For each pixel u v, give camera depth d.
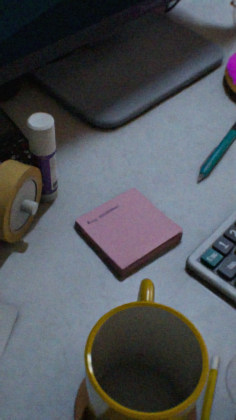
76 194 0.553
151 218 0.522
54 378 0.424
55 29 0.528
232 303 0.475
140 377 0.417
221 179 0.575
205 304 0.473
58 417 0.404
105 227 0.514
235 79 0.652
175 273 0.494
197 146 0.608
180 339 0.367
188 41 0.723
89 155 0.591
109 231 0.510
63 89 0.644
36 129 0.468
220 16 0.796
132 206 0.532
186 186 0.566
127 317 0.365
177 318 0.354
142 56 0.696
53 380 0.423
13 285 0.478
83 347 0.442
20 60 0.518
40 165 0.502
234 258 0.487
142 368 0.422
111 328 0.365
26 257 0.499
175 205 0.548
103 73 0.668
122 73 0.670
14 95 0.655
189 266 0.491
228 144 0.601
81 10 0.539
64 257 0.500
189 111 0.648
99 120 0.611
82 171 0.575
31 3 0.490
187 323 0.350
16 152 0.572
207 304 0.473
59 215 0.533
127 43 0.714
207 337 0.453
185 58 0.697
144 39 0.722
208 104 0.658
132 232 0.510
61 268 0.492
